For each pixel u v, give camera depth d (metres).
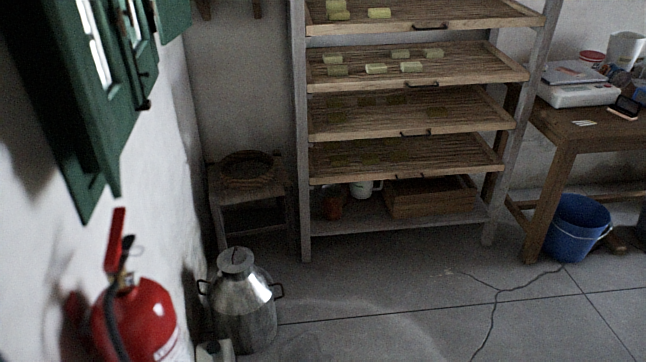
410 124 1.916
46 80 0.745
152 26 1.332
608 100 1.892
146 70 1.248
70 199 0.819
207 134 2.274
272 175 2.104
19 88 0.681
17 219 0.652
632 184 2.770
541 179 2.717
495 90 2.327
